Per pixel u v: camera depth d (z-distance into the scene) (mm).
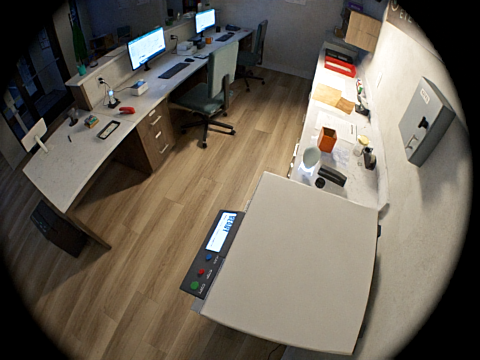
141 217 1834
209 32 2908
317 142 1113
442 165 438
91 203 1900
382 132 1067
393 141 888
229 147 2340
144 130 1674
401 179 729
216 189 2020
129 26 3603
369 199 903
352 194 923
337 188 944
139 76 1965
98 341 1114
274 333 499
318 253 647
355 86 1596
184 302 1412
